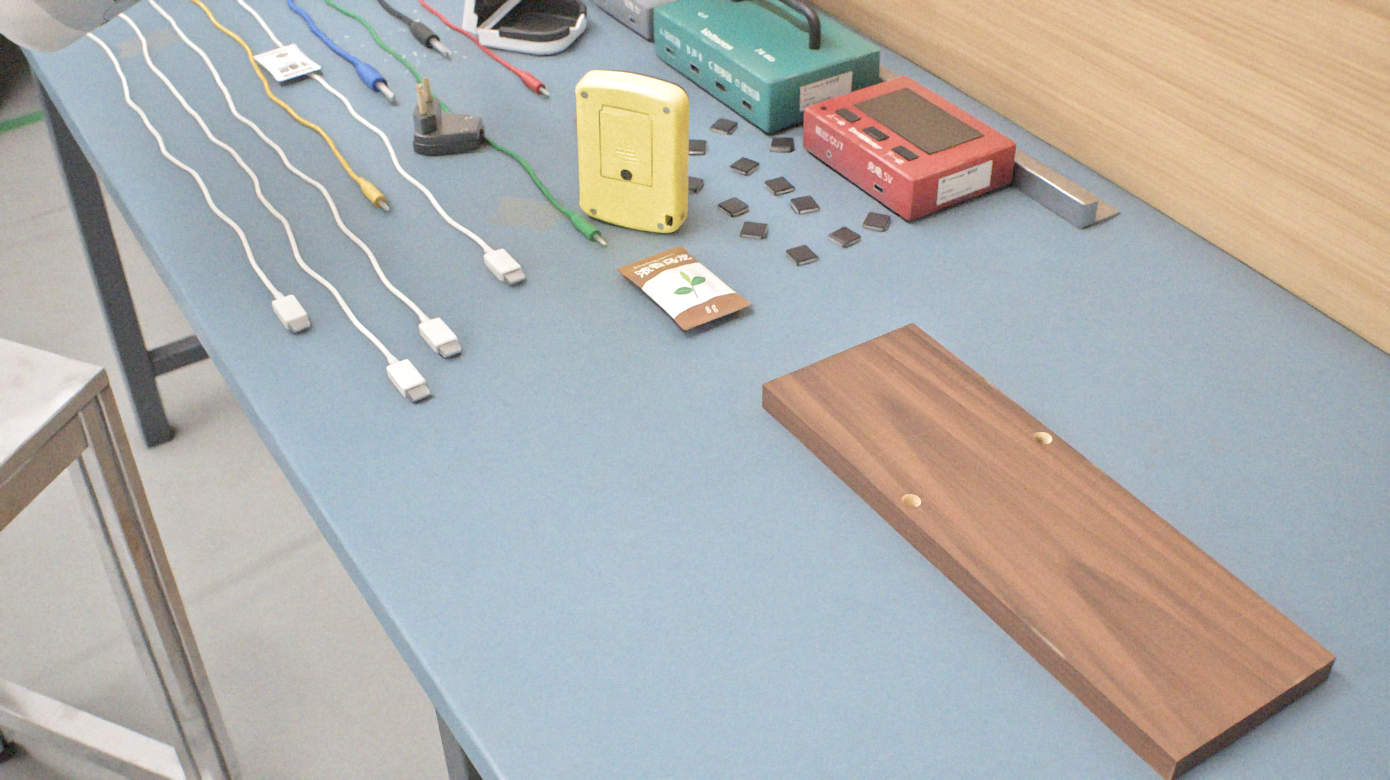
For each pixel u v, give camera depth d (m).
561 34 1.292
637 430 0.913
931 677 0.759
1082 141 1.135
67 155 1.824
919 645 0.776
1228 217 1.035
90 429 1.183
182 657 1.389
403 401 0.939
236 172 1.163
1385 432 0.897
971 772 0.713
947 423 0.885
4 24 0.796
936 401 0.900
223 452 2.123
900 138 1.101
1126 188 1.113
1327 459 0.879
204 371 2.270
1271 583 0.802
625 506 0.862
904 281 1.029
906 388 0.911
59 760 1.702
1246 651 0.742
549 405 0.933
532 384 0.950
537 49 1.296
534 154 1.172
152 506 2.038
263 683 1.792
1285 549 0.822
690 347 0.976
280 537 1.987
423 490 0.875
